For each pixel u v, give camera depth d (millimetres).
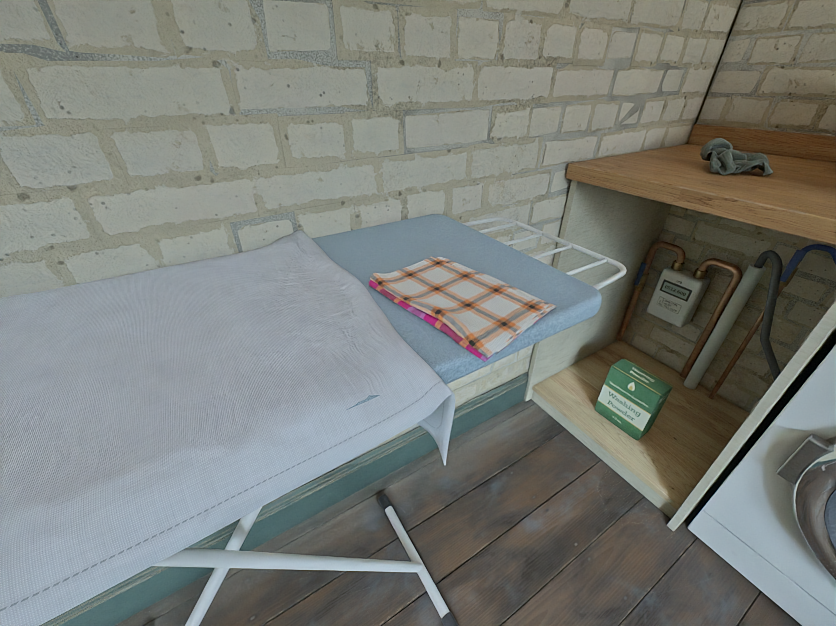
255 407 283
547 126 866
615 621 866
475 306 399
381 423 296
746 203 665
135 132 486
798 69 972
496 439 1299
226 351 345
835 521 713
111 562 213
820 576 784
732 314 1208
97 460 245
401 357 322
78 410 284
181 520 232
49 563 203
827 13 904
